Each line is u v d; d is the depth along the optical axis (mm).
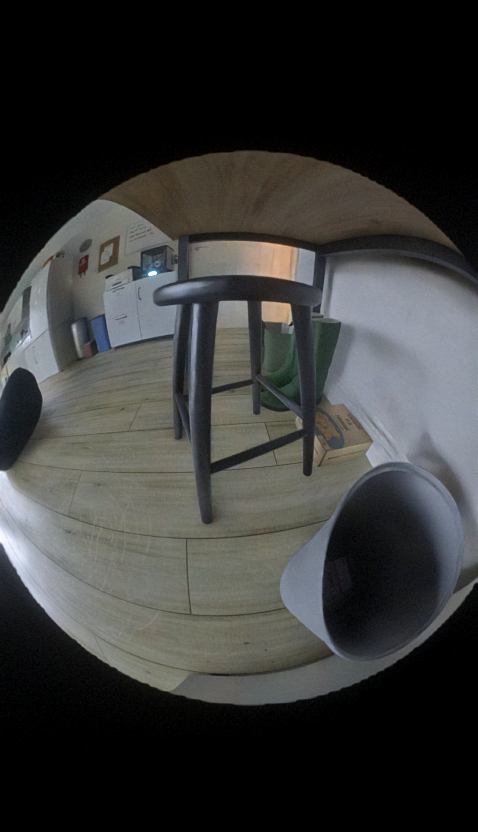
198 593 252
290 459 538
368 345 493
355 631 93
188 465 505
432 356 245
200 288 147
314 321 519
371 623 94
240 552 335
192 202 138
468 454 155
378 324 415
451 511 106
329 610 210
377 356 462
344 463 527
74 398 786
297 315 245
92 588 169
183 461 515
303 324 252
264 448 352
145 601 206
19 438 330
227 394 790
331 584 250
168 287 154
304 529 377
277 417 684
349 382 645
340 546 331
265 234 406
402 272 219
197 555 321
